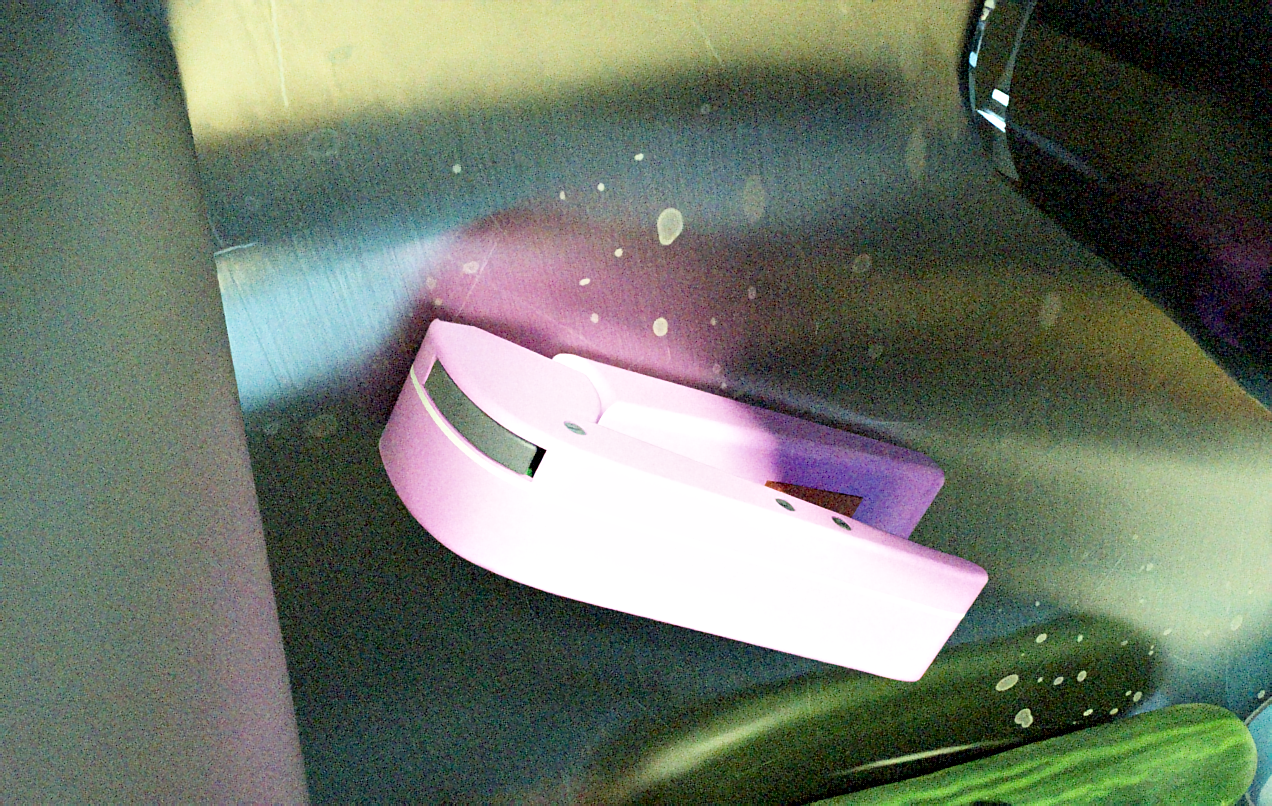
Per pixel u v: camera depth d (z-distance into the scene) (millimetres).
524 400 194
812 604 212
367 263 202
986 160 239
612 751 294
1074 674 353
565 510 190
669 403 224
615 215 214
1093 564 327
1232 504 336
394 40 184
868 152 227
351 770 264
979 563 308
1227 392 308
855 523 214
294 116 184
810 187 227
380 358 212
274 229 193
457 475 191
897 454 262
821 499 250
